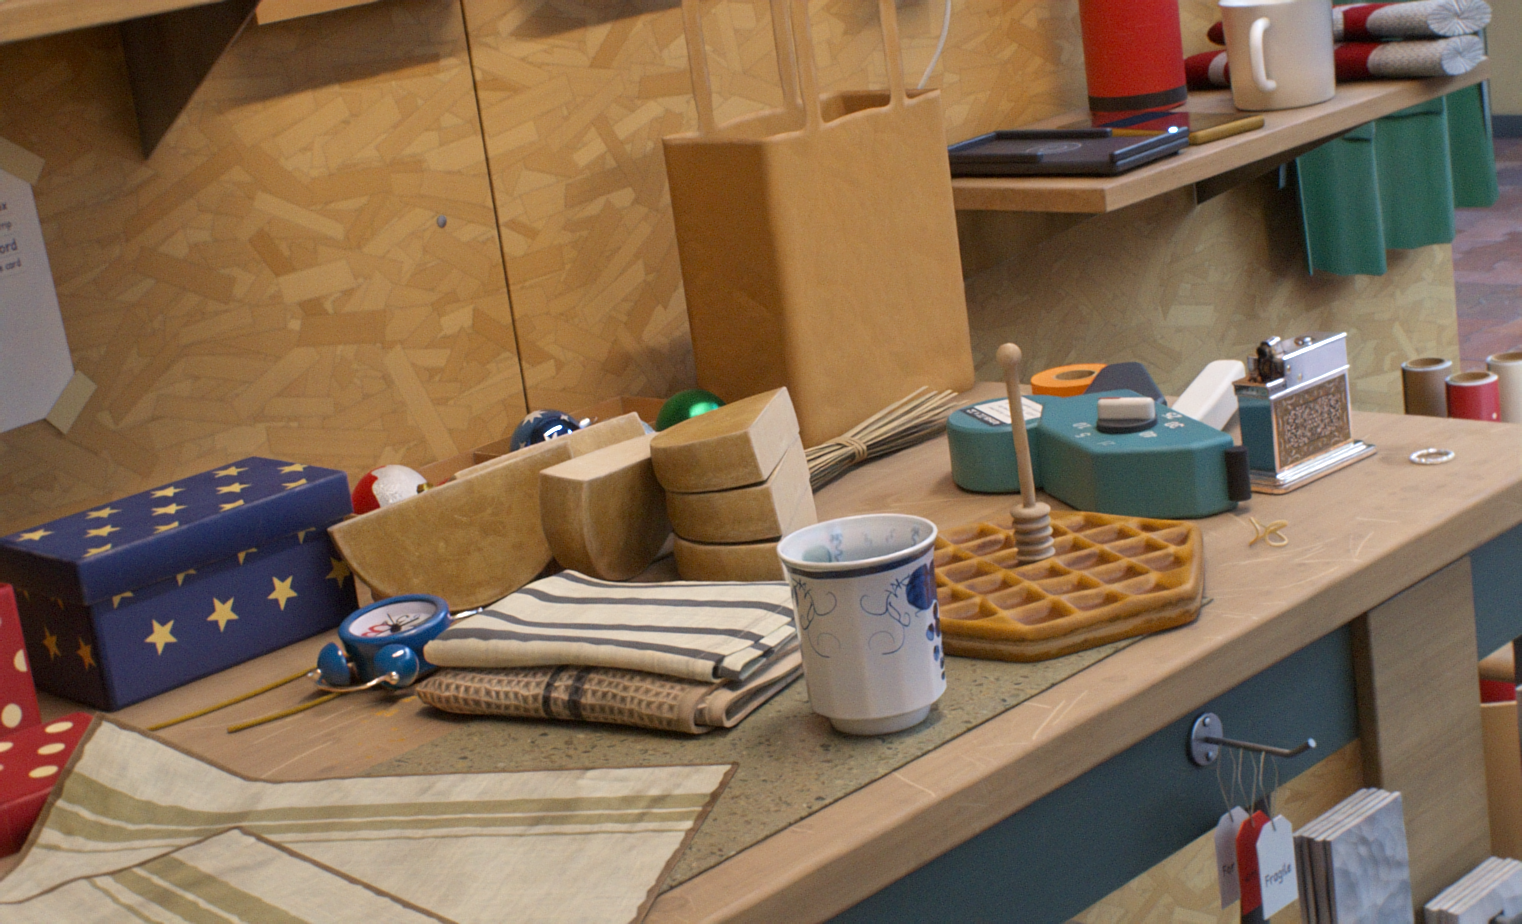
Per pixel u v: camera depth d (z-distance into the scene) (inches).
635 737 48.48
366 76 65.16
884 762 45.58
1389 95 79.11
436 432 67.60
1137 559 52.22
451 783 47.38
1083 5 81.36
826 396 66.77
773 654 49.82
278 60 63.33
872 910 44.11
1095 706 47.00
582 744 48.52
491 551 57.05
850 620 45.91
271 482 57.38
